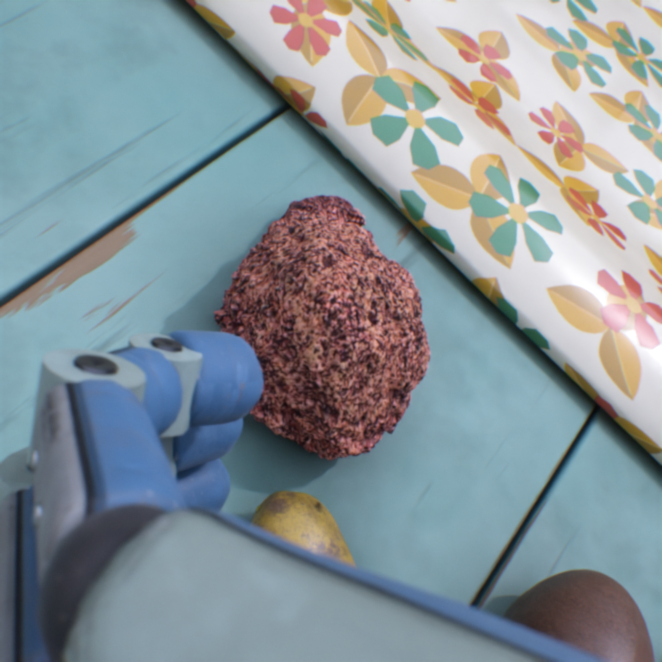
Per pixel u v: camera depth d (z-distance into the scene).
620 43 0.459
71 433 0.055
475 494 0.292
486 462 0.300
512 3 0.438
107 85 0.317
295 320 0.224
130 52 0.329
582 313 0.327
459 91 0.373
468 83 0.389
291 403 0.237
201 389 0.087
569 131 0.404
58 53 0.316
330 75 0.334
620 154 0.411
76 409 0.059
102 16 0.333
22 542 0.067
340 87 0.334
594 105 0.422
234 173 0.320
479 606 0.274
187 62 0.338
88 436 0.054
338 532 0.238
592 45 0.448
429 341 0.317
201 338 0.090
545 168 0.375
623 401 0.322
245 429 0.271
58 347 0.261
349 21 0.346
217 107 0.332
